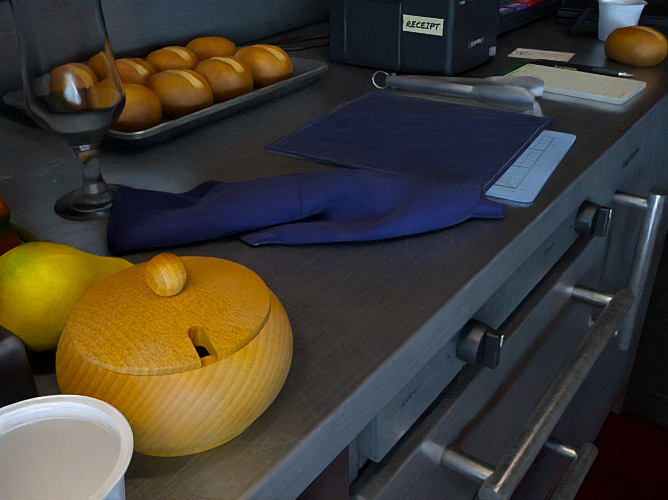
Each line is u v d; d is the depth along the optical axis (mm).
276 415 359
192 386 305
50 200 595
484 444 647
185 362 305
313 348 408
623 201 872
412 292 460
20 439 286
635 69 936
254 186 542
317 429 352
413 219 516
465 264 491
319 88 879
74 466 298
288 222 537
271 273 484
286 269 488
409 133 717
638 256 888
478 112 782
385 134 715
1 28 783
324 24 1226
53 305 371
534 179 612
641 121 764
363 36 936
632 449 1527
